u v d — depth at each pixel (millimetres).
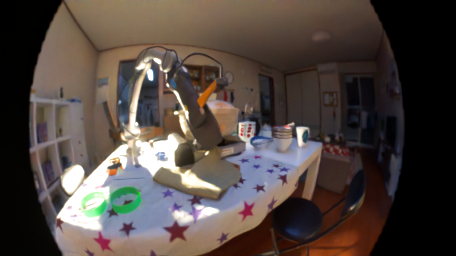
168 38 2150
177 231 164
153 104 6240
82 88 1129
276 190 279
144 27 1559
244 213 227
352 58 1483
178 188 281
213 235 191
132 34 1609
